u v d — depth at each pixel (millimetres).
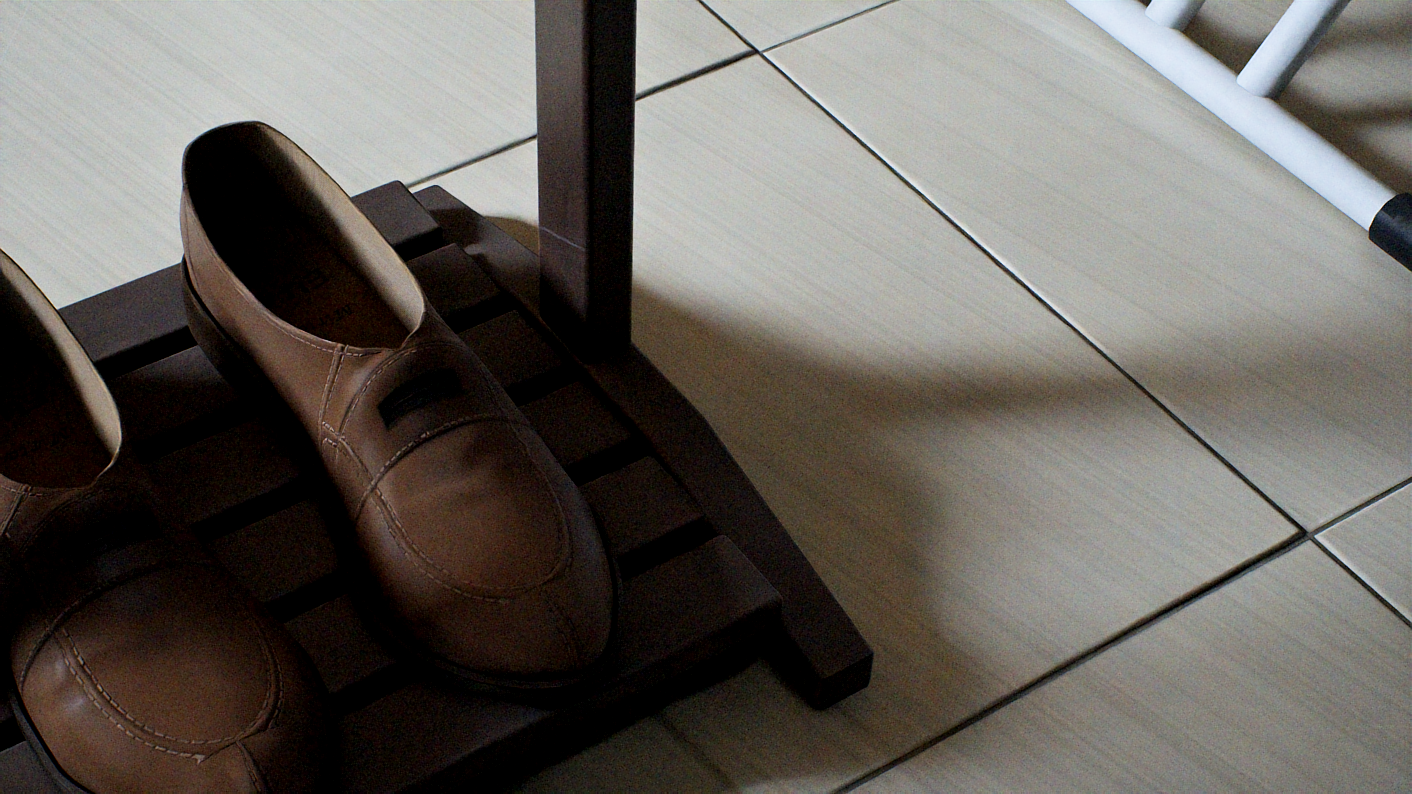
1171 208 1198
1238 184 1213
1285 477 1069
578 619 893
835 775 946
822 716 966
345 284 1027
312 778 852
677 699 970
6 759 883
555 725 910
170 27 1278
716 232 1174
